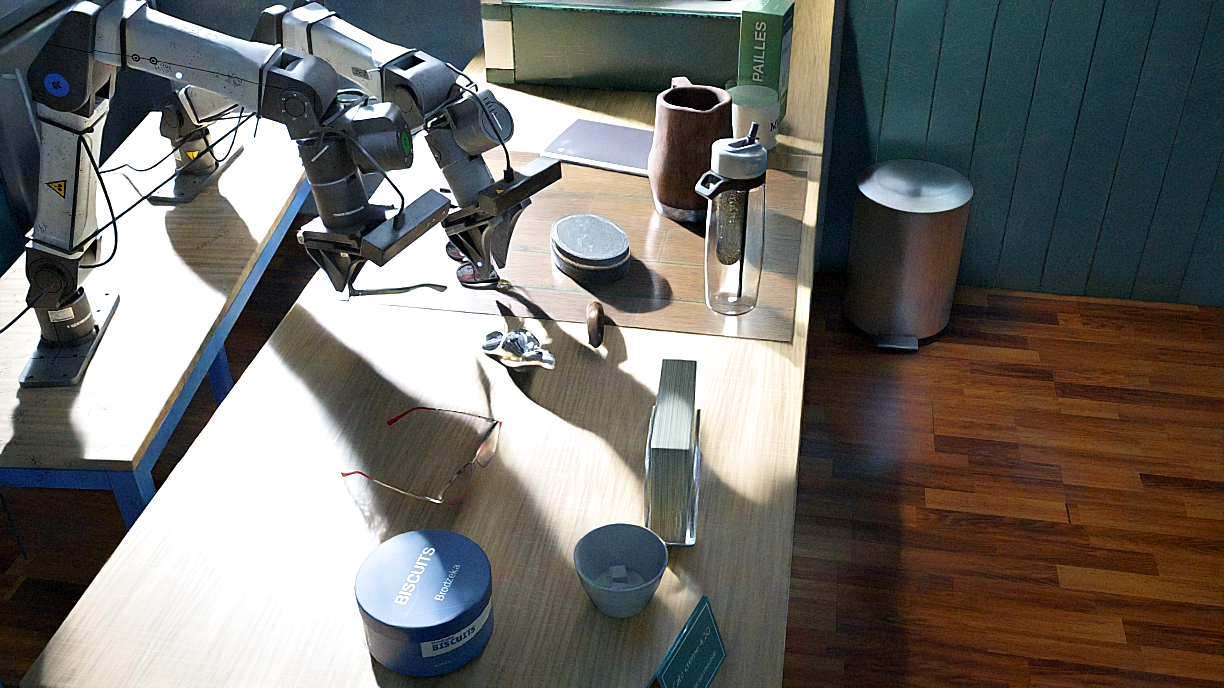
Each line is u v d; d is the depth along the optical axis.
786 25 1.933
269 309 3.256
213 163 1.878
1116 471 2.677
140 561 1.200
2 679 2.230
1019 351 3.059
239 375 3.008
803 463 2.710
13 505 2.622
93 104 1.293
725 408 1.395
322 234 1.355
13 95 2.592
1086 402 2.883
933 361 3.027
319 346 1.507
